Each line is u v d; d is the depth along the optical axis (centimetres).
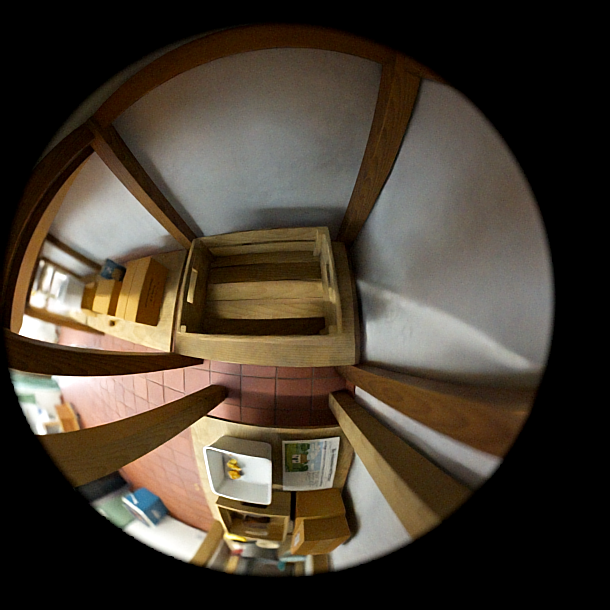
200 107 14.3
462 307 12.3
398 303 30.6
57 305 44.9
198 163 30.8
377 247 39.5
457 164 6.2
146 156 22.3
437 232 16.2
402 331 28.4
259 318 46.6
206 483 32.5
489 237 5.8
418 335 22.8
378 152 19.9
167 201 39.5
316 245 44.4
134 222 47.9
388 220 31.4
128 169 19.4
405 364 25.6
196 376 66.1
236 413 60.2
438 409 9.3
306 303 46.5
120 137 10.7
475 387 6.3
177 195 40.9
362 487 20.5
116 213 38.7
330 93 11.9
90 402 60.7
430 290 19.9
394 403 19.2
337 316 32.8
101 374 18.0
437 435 9.9
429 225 17.8
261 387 63.0
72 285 51.3
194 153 27.2
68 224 26.1
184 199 43.4
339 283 51.6
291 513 24.8
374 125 15.3
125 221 45.3
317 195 44.3
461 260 12.0
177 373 67.1
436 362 16.6
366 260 47.8
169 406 32.6
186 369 67.4
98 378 68.0
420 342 21.9
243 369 65.7
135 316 42.4
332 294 35.7
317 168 34.2
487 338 7.0
